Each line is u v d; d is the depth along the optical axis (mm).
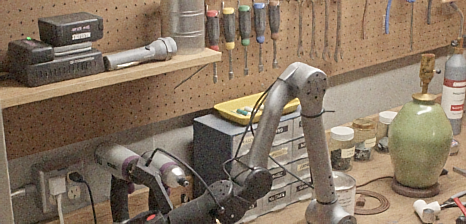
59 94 1573
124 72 1664
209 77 2028
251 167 1596
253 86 2140
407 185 2196
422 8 2528
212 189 1595
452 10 2582
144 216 1635
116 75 1649
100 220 1936
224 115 2019
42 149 1769
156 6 1856
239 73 2092
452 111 2606
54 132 1776
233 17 1968
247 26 2006
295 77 1596
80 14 1654
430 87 2733
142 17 1839
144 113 1926
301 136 2091
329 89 2388
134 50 1697
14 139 1716
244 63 2049
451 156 2472
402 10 2464
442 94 2619
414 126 2113
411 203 2161
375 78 2518
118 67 1669
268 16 2099
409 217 2083
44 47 1558
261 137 1591
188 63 1764
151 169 1601
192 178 2095
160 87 1934
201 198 1598
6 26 1627
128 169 1741
